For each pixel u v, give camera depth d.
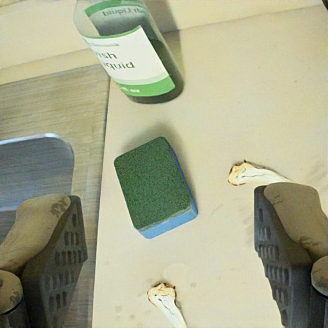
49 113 0.727
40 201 0.114
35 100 0.746
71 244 0.110
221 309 0.545
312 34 0.673
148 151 0.619
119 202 0.636
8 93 0.768
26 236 0.099
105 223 0.628
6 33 0.733
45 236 0.100
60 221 0.108
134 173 0.611
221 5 0.694
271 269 0.105
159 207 0.583
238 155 0.623
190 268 0.575
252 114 0.643
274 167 0.603
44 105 0.737
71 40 0.750
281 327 0.519
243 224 0.582
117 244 0.612
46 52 0.772
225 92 0.668
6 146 0.736
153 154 0.616
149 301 0.570
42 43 0.754
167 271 0.580
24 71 0.783
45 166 0.777
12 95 0.764
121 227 0.620
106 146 0.679
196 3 0.691
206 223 0.594
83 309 0.581
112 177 0.655
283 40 0.680
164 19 0.717
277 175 0.594
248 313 0.535
